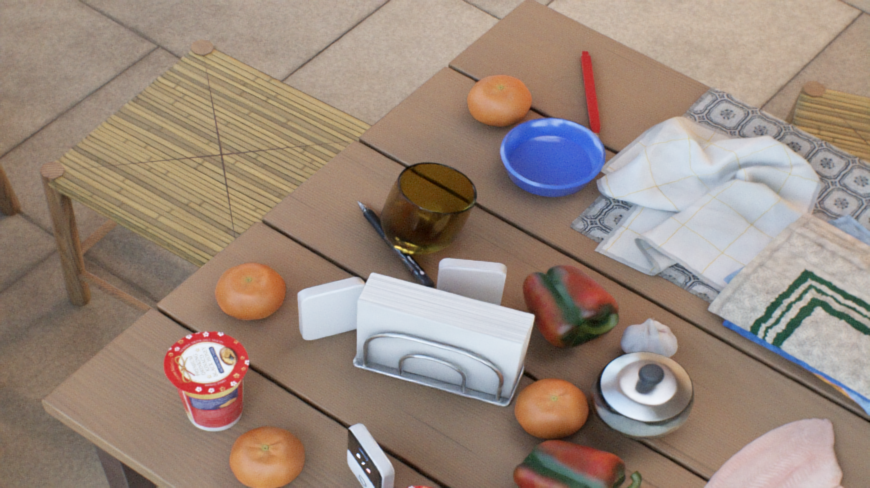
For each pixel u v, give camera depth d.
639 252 1.570
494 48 1.730
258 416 1.449
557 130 1.641
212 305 1.520
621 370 1.411
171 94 2.030
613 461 1.357
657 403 1.391
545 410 1.408
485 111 1.631
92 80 2.497
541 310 1.464
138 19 2.578
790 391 1.483
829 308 1.501
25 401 2.151
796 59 2.571
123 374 1.471
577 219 1.593
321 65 2.531
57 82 2.492
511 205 1.603
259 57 2.537
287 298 1.527
